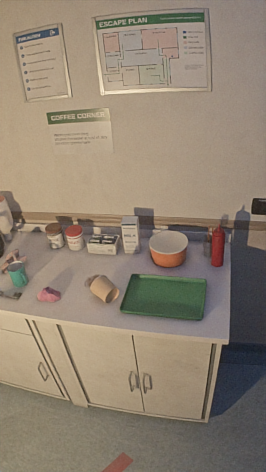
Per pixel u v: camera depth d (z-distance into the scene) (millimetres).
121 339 1329
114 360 1436
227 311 1232
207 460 1505
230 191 1449
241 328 1934
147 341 1298
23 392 1955
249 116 1238
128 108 1337
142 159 1460
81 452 1608
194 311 1248
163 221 1616
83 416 1802
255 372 1927
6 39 1246
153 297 1332
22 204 1765
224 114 1259
